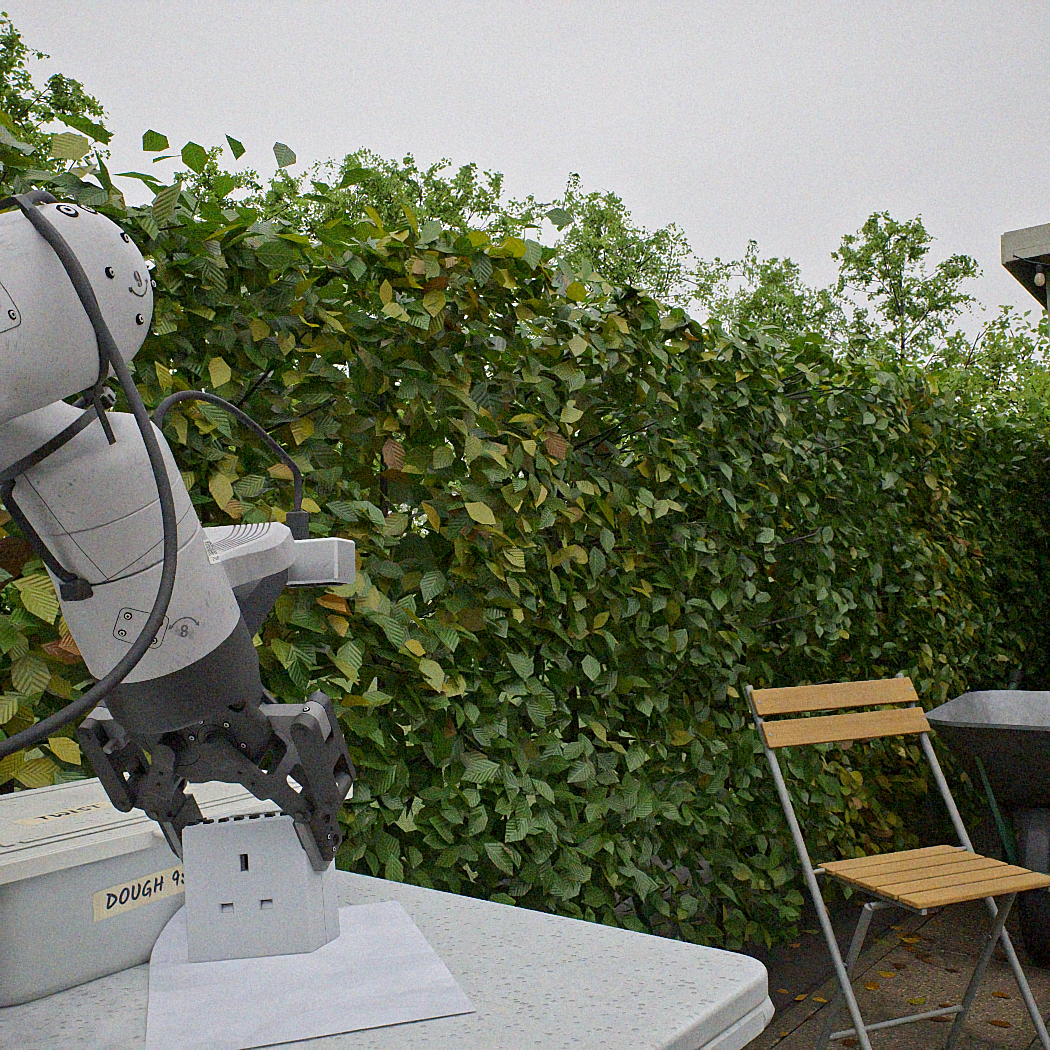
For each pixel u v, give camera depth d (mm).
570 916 2015
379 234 1846
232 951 575
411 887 1061
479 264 1934
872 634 3390
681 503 2440
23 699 1258
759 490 2745
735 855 2605
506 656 1991
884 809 3741
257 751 548
